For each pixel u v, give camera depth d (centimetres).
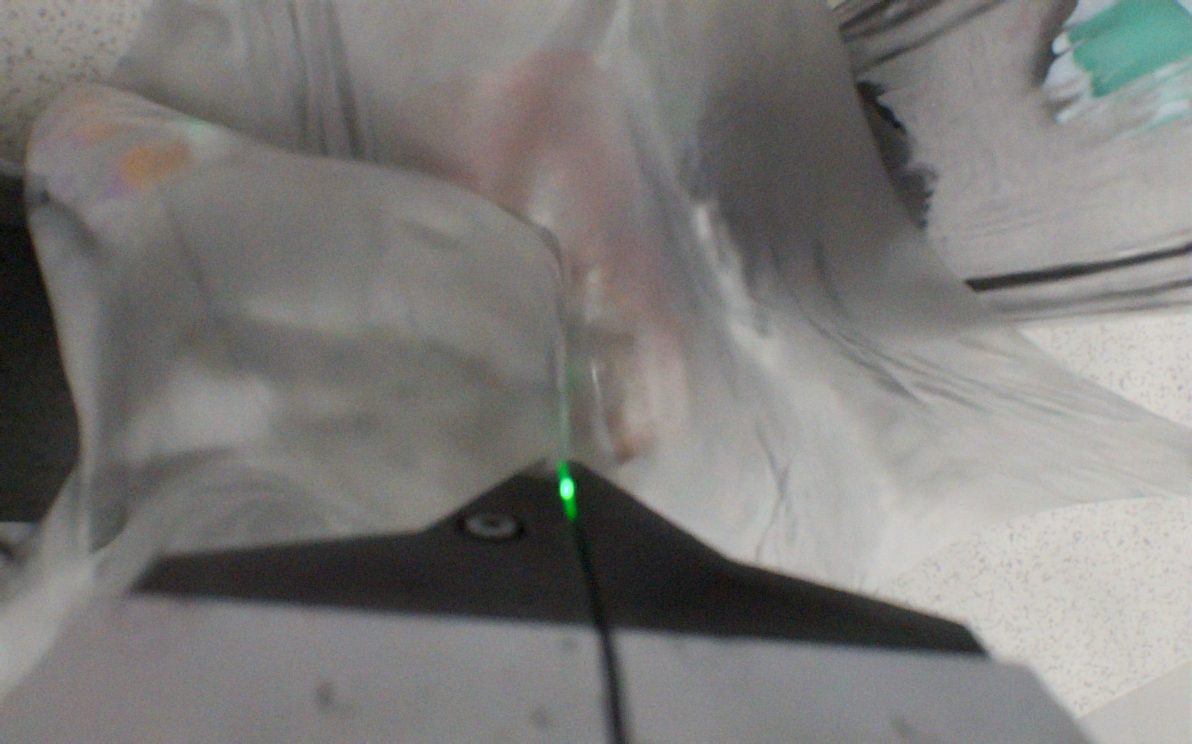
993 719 5.5
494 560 6.9
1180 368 24.5
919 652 6.4
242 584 5.8
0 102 16.1
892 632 6.6
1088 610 24.0
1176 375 24.5
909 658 6.0
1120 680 24.4
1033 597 23.4
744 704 5.2
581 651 5.4
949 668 5.9
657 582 6.9
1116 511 24.1
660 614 6.3
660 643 5.6
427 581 6.2
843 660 5.8
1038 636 23.5
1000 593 23.1
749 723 5.0
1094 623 24.0
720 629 6.3
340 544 6.7
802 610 6.7
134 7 16.7
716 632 6.2
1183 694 80.8
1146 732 87.7
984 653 6.6
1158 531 24.5
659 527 8.7
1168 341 24.4
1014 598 23.2
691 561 7.6
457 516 8.0
